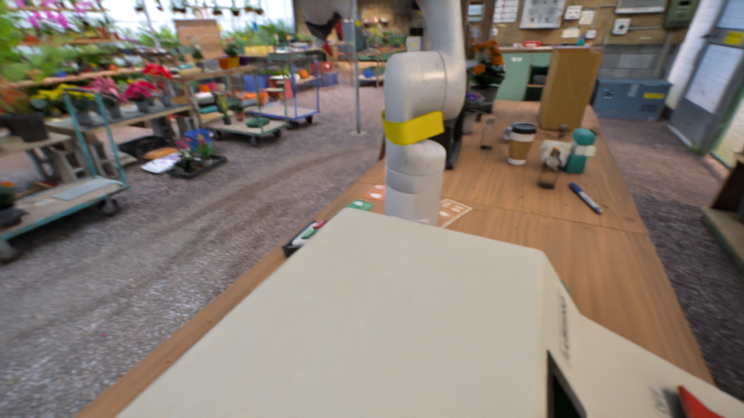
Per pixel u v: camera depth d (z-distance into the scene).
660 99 4.372
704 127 3.426
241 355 0.162
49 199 2.496
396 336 0.169
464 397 0.140
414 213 0.508
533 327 0.171
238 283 0.540
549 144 0.883
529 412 0.134
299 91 7.468
